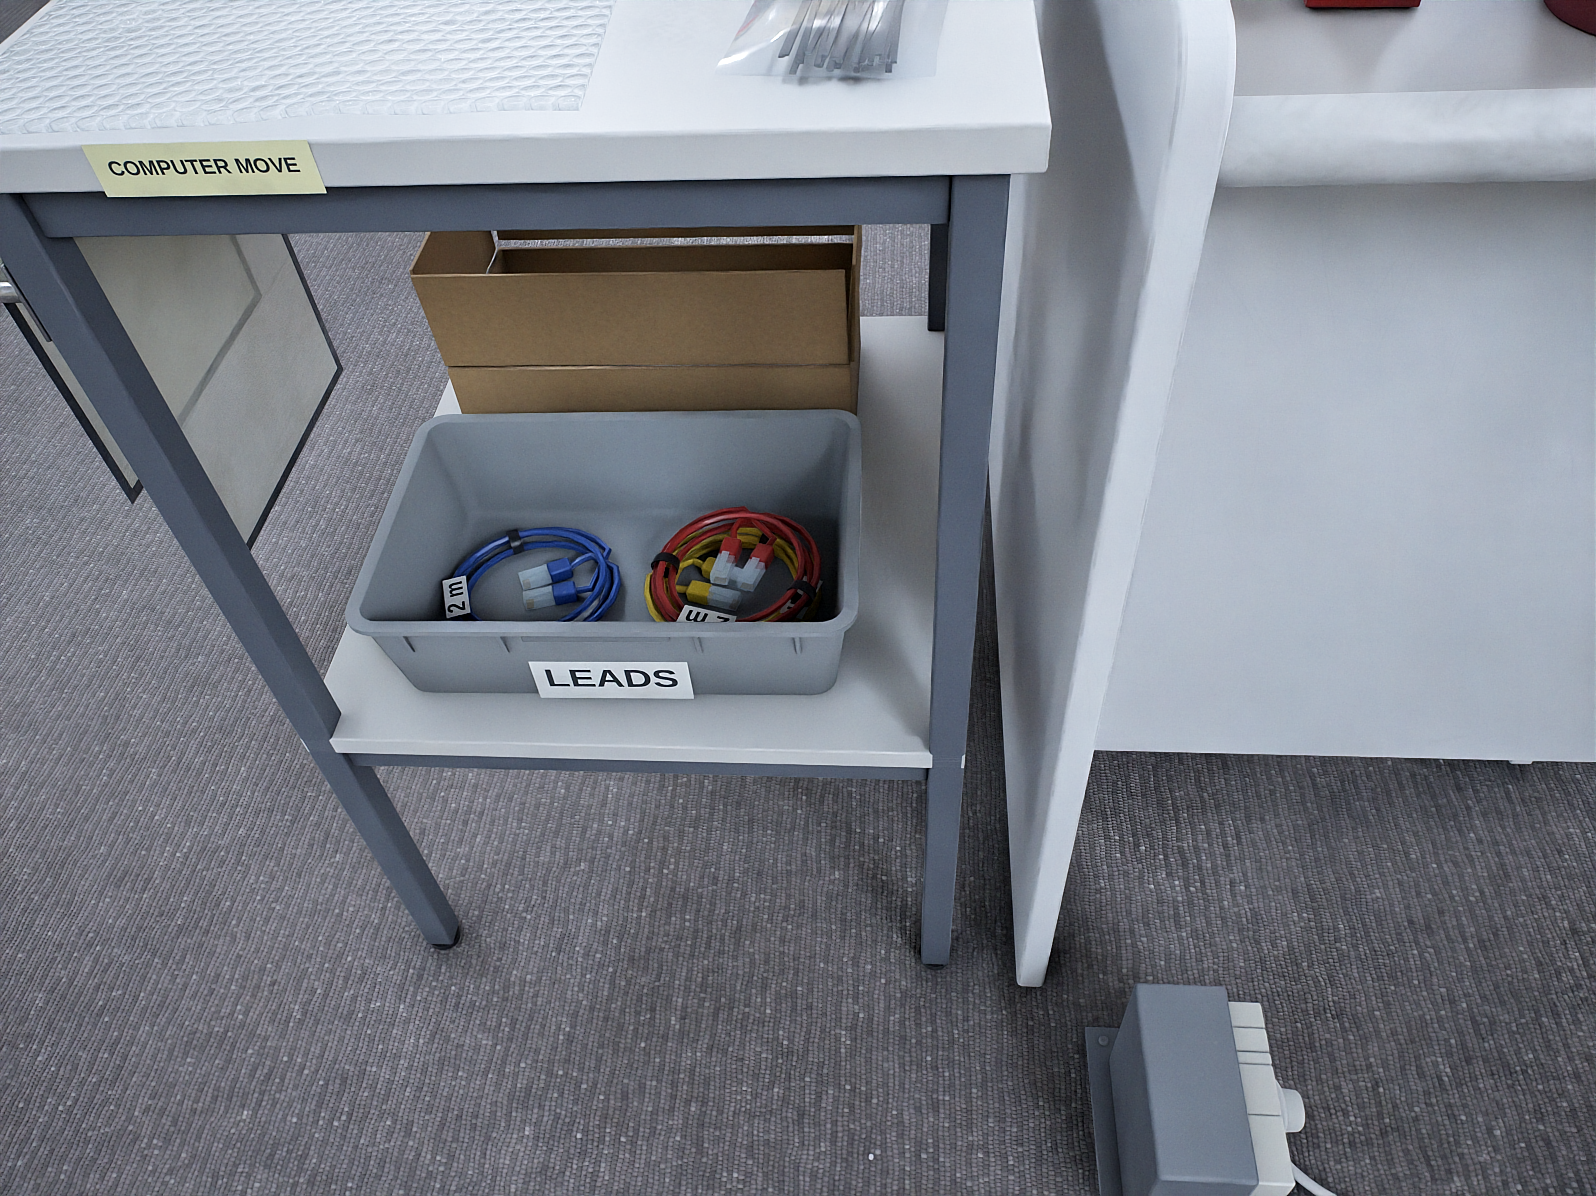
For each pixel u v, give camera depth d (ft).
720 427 2.762
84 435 4.889
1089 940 3.189
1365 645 2.951
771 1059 3.029
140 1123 3.017
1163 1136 2.434
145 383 1.915
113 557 4.399
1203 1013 2.596
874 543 2.842
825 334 2.679
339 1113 3.004
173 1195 2.897
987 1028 3.049
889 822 3.465
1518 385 2.356
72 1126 3.022
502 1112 2.982
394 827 2.875
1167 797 3.465
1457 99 1.391
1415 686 3.053
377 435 4.777
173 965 3.300
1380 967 3.093
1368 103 1.398
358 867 3.471
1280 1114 2.495
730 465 2.830
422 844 3.509
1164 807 3.443
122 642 4.114
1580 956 3.081
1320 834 3.357
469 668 2.509
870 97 1.474
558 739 2.516
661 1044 3.072
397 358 5.113
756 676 2.482
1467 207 2.090
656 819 3.518
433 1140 2.947
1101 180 1.876
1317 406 2.428
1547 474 2.515
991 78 1.488
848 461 2.626
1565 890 3.203
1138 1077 2.591
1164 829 3.396
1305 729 3.216
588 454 2.834
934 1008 3.092
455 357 2.807
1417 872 3.263
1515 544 2.668
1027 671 2.912
